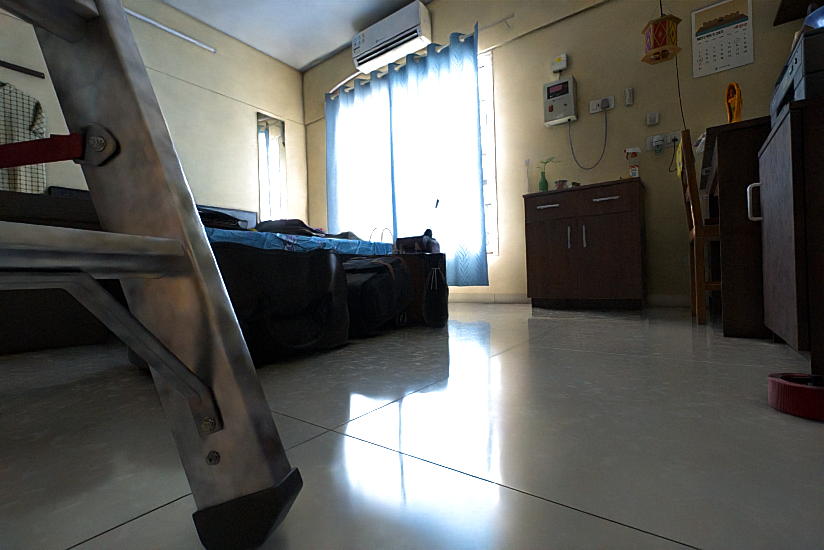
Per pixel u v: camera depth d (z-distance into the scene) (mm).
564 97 2709
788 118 868
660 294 2472
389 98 3552
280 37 3902
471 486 443
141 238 312
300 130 4537
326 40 3974
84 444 594
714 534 351
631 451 517
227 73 3820
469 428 610
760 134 1273
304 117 4568
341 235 2567
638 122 2530
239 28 3744
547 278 2565
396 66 3574
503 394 776
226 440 342
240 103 3932
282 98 4336
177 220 353
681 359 1026
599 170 2676
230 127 3839
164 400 357
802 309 847
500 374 930
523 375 915
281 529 377
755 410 649
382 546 349
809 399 605
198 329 348
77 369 1129
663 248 2458
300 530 375
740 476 447
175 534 374
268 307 1028
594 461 493
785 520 368
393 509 404
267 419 355
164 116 3354
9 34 2594
